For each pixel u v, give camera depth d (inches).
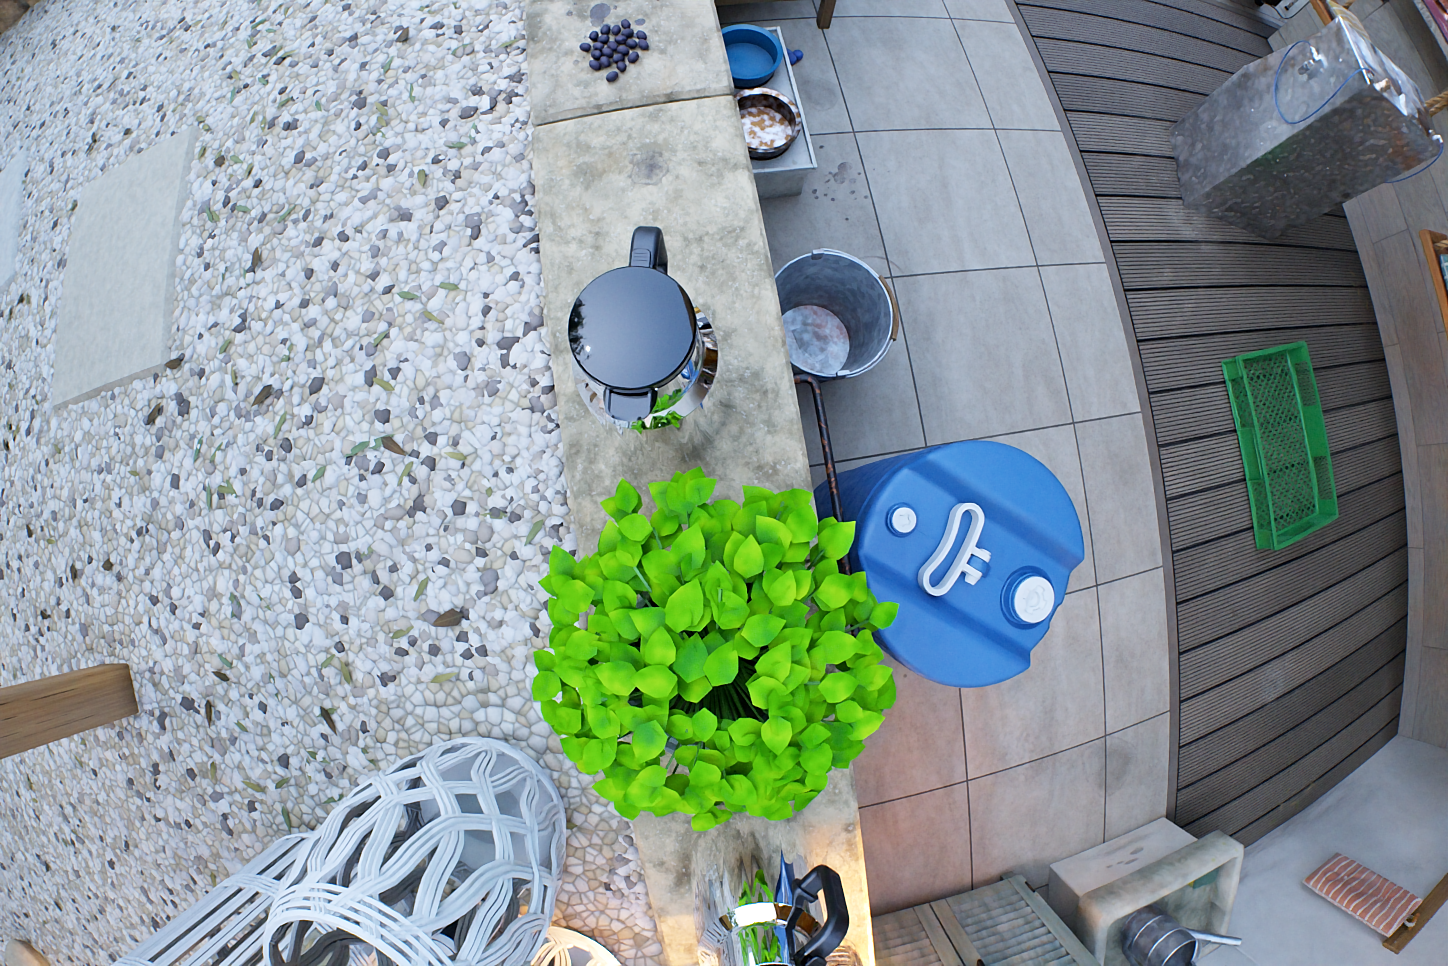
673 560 20.14
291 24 30.35
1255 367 58.38
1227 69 61.07
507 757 27.92
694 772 18.25
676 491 22.39
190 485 28.62
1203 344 58.31
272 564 28.59
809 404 56.97
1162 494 57.27
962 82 59.26
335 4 30.42
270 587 28.53
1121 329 58.09
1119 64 60.20
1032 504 30.63
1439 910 22.72
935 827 55.10
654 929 28.00
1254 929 40.85
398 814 18.07
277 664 28.31
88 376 27.90
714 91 29.34
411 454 28.98
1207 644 56.60
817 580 21.25
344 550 28.73
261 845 27.57
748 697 23.02
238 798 27.68
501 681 28.47
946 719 55.70
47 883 24.64
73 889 25.19
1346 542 57.64
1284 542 53.61
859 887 27.18
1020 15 60.16
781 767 18.79
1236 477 57.67
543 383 29.13
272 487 28.81
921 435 57.03
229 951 20.48
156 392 28.64
